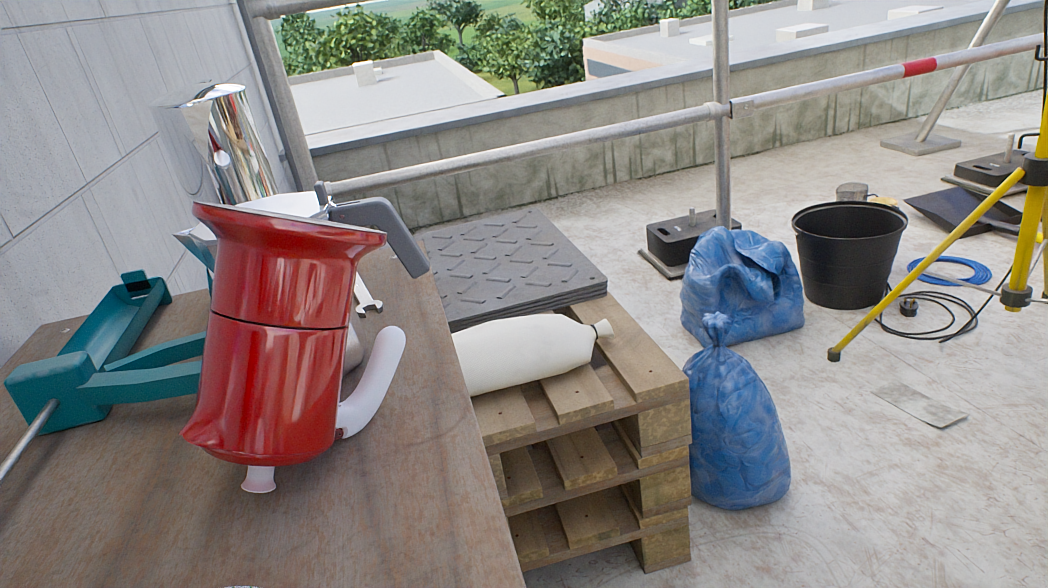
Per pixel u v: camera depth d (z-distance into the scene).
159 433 0.546
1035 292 2.068
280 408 0.413
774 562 1.340
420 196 3.428
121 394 0.554
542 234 1.812
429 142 3.328
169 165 1.472
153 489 0.482
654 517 1.296
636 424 1.209
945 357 1.847
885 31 3.648
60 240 0.939
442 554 0.387
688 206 3.162
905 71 2.257
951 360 1.831
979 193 2.631
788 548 1.365
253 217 0.382
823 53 3.621
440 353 0.594
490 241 1.824
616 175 3.630
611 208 3.295
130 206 1.207
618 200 3.384
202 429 0.412
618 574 1.369
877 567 1.297
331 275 0.419
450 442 0.478
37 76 0.993
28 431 0.516
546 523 1.352
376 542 0.403
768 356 1.975
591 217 3.226
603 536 1.288
